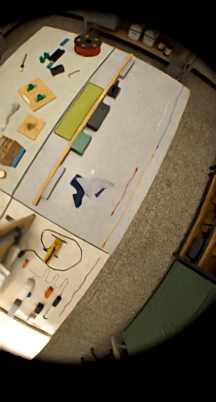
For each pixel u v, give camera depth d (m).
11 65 0.845
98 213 0.774
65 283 0.765
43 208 0.776
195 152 1.598
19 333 0.716
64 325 1.446
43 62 0.837
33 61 0.846
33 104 0.810
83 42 0.788
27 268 0.771
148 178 0.788
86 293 1.481
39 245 0.781
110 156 0.796
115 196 0.781
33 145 0.801
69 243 0.782
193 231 1.411
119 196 0.781
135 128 0.809
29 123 0.802
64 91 0.826
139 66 0.844
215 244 1.106
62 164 0.793
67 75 0.835
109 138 0.804
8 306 0.751
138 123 0.811
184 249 1.397
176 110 0.820
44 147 0.800
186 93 0.832
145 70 0.842
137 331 1.204
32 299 0.756
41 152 0.798
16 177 0.788
